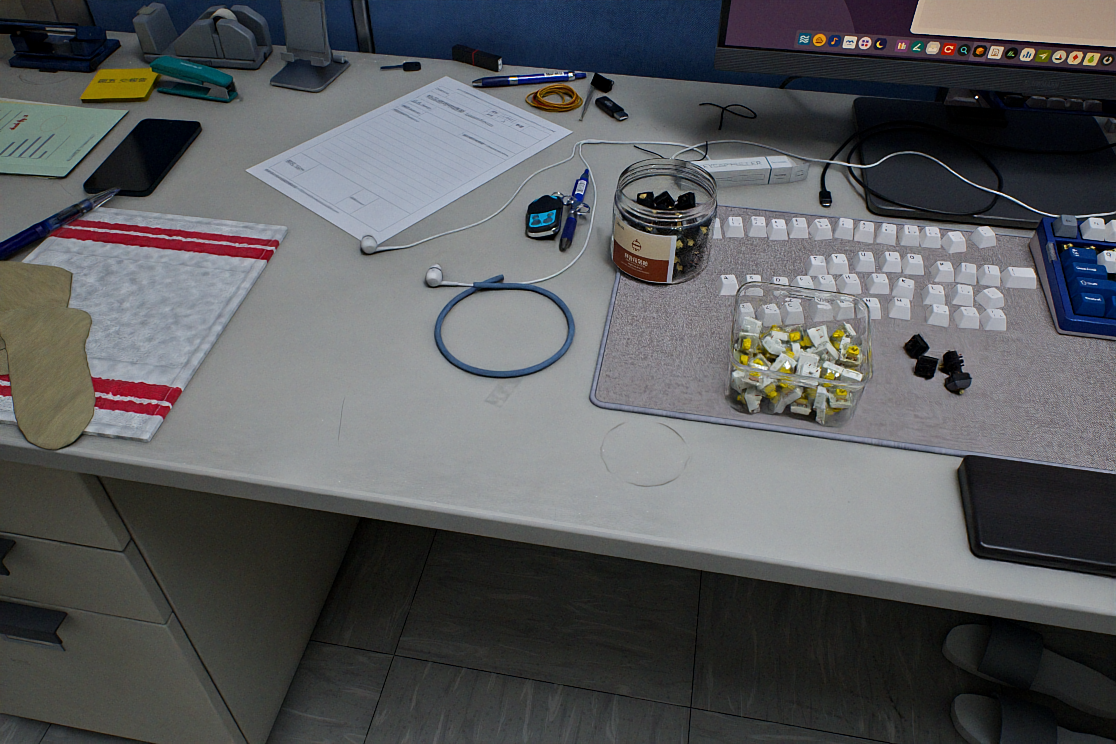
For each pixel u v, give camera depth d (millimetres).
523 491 639
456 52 1133
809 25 835
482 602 1411
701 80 1131
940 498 635
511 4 1109
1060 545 591
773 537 611
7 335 737
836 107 1055
